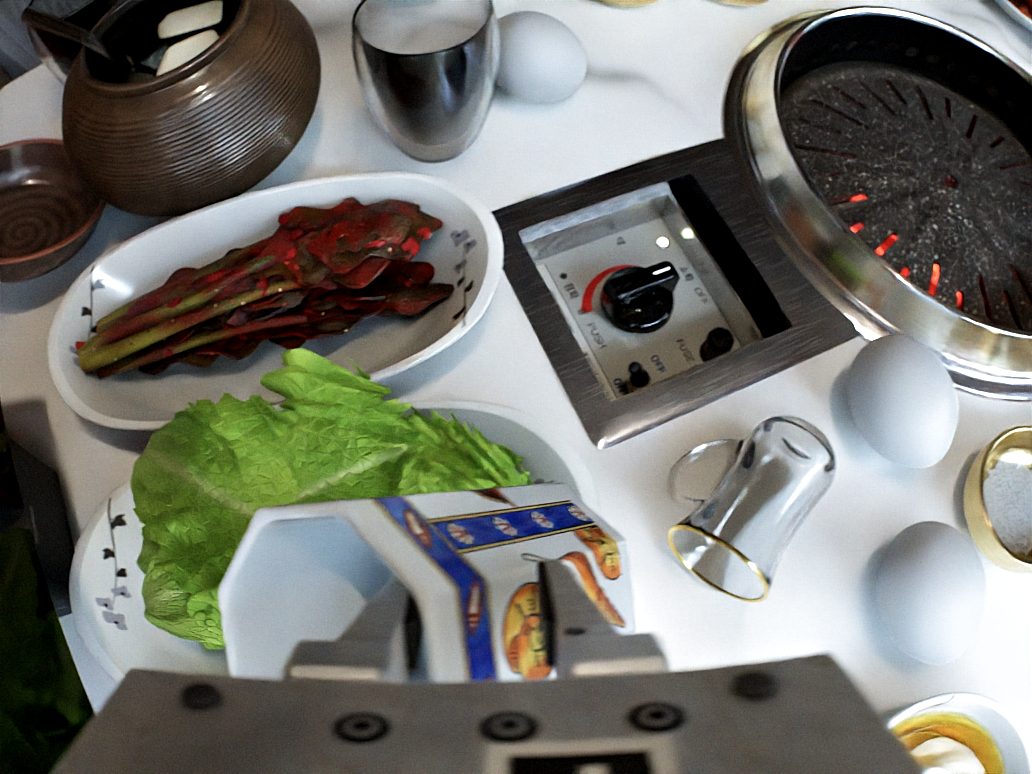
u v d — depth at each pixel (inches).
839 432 17.61
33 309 18.92
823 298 18.82
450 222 18.23
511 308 18.81
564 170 20.44
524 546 7.96
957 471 17.20
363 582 9.36
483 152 20.68
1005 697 14.94
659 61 22.21
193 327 16.83
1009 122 23.47
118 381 17.34
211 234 18.49
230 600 7.63
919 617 13.88
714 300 20.69
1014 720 13.34
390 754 3.79
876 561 16.39
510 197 20.08
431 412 14.78
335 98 21.57
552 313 18.59
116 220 20.01
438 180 18.21
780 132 19.54
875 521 16.76
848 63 24.73
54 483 16.56
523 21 19.44
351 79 21.88
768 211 19.82
